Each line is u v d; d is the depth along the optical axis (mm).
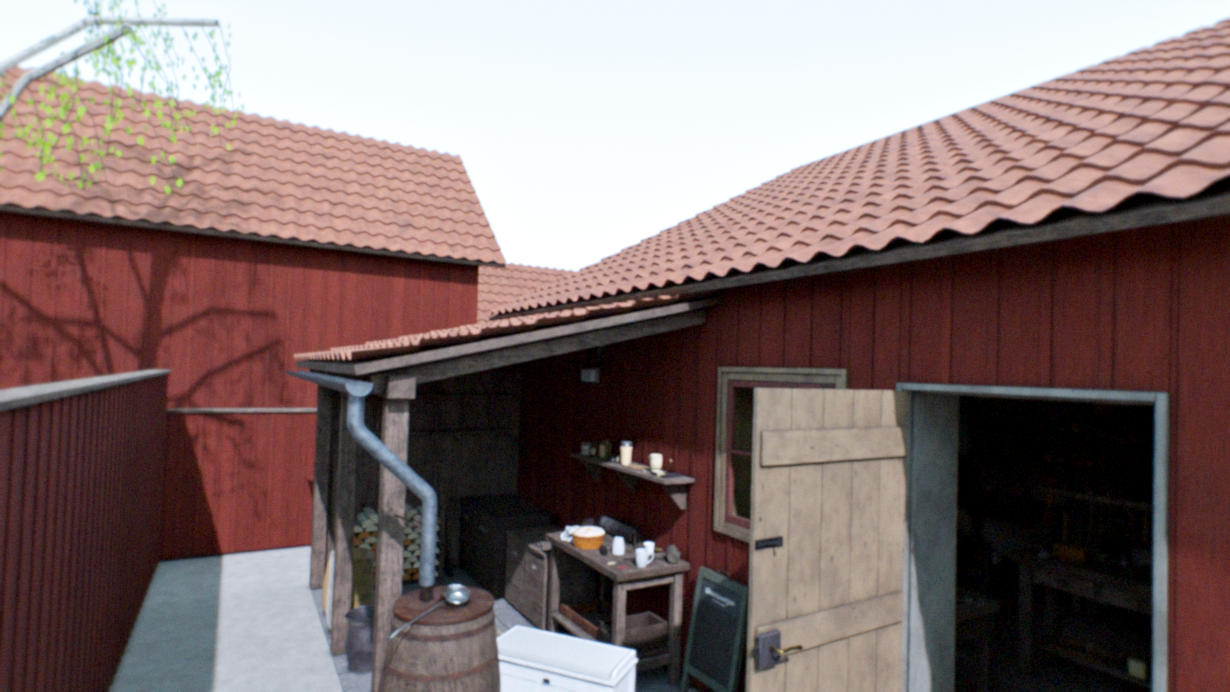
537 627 5179
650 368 4862
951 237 2626
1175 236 2171
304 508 7203
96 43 4208
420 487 2937
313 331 8218
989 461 7180
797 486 2587
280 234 7797
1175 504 2148
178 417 6621
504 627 5158
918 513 3064
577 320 3734
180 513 6625
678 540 4480
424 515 2961
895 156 5864
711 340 4247
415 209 9425
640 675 4420
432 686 2811
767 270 3487
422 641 2840
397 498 3305
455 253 8937
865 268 3223
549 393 6413
